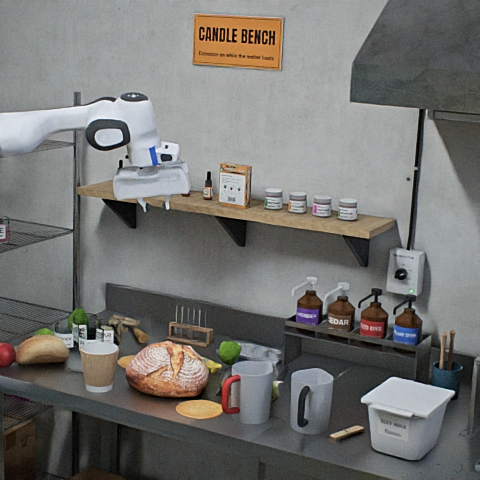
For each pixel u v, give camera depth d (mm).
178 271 3300
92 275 3471
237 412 2556
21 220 3438
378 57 2344
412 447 2376
